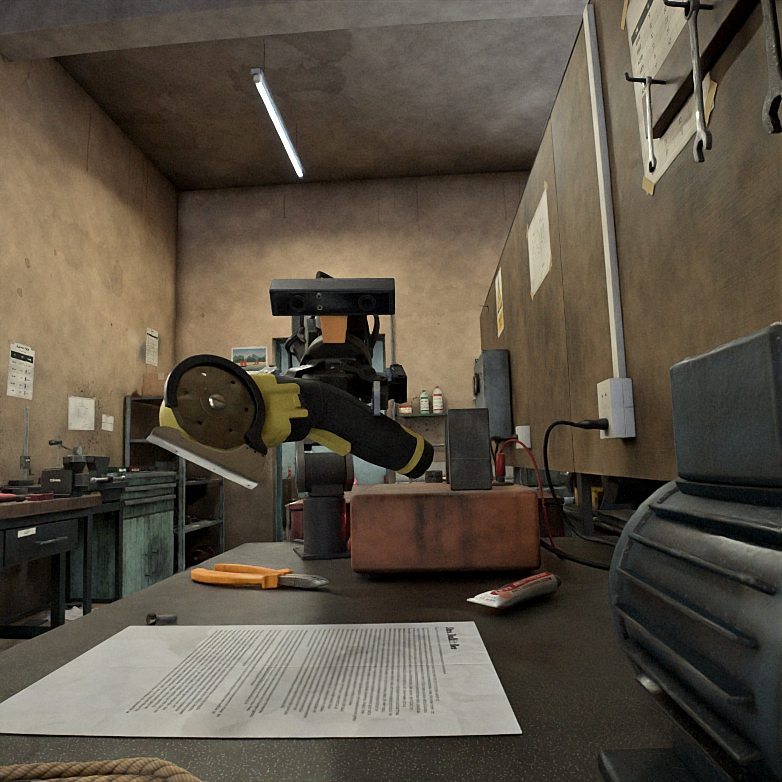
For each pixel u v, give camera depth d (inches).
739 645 6.53
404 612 21.28
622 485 46.62
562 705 12.80
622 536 11.06
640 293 34.23
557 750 10.79
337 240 207.87
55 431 137.95
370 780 9.96
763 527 6.75
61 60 140.55
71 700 13.44
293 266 207.90
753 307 22.21
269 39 137.06
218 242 210.88
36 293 132.37
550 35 137.81
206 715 12.64
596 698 13.09
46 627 106.70
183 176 202.82
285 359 374.20
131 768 9.75
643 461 34.67
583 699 13.07
